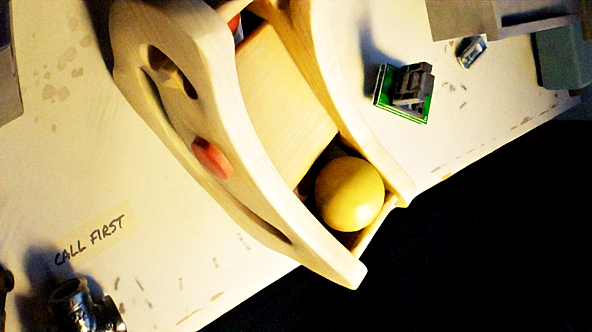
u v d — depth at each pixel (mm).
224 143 215
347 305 1337
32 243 199
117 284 256
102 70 232
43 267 206
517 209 1988
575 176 2372
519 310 2067
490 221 1850
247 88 236
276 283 1144
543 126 926
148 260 277
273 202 253
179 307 299
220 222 326
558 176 2235
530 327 2154
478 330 1846
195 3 151
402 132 471
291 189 276
